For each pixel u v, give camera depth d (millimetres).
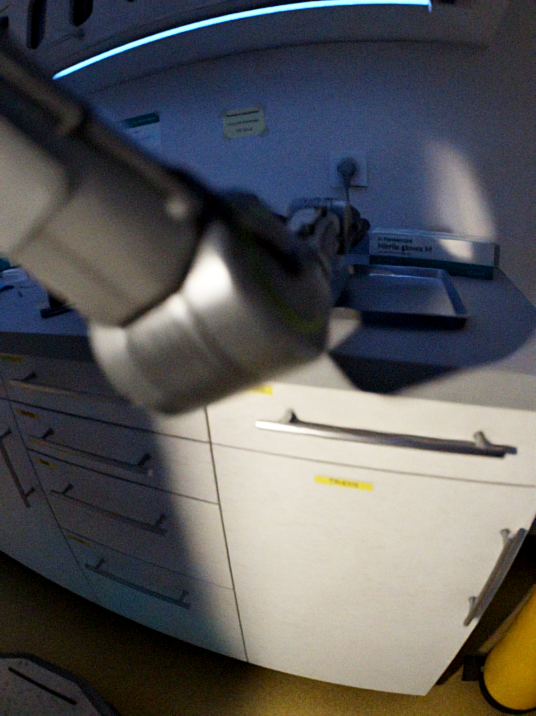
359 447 461
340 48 696
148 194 150
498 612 923
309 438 480
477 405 361
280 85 786
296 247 199
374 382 393
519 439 382
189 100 871
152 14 508
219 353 188
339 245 477
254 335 175
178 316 181
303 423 474
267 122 841
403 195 814
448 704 706
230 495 570
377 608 577
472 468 418
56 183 128
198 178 159
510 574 1036
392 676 667
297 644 707
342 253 492
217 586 696
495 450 364
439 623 548
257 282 175
